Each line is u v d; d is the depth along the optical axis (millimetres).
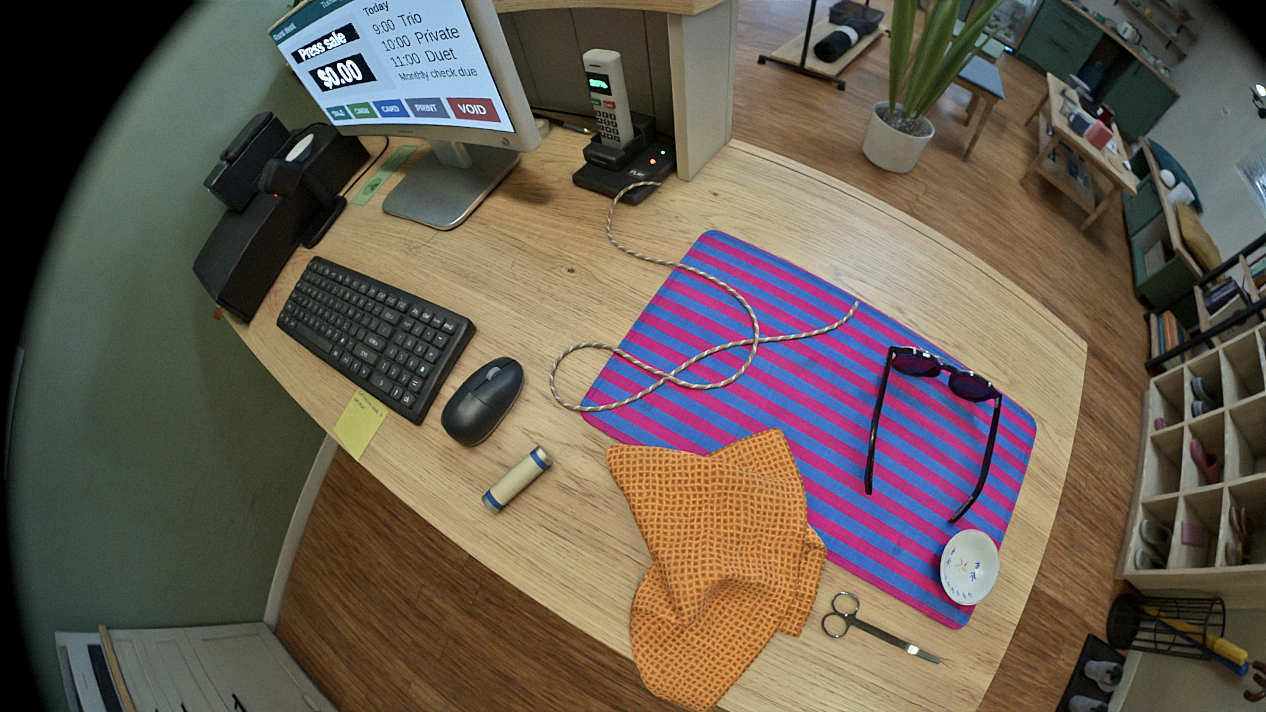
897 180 1382
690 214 476
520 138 338
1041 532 417
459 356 445
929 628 403
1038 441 434
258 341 463
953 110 1501
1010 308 462
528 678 1109
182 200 271
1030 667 1103
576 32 359
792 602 398
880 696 393
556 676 1111
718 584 380
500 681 1105
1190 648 786
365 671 1095
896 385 438
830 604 408
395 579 1146
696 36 279
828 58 1443
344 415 438
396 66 237
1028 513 421
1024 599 406
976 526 415
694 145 432
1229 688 524
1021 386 445
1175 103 866
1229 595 622
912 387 438
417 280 467
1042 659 1106
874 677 396
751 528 394
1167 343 1149
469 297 460
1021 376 447
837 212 479
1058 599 1136
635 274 462
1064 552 1160
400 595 1139
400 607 1133
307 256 487
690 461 401
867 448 427
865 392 436
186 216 309
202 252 391
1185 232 865
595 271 463
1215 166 702
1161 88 875
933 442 429
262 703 738
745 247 464
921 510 418
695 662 396
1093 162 1029
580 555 415
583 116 511
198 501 663
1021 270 1328
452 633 1125
